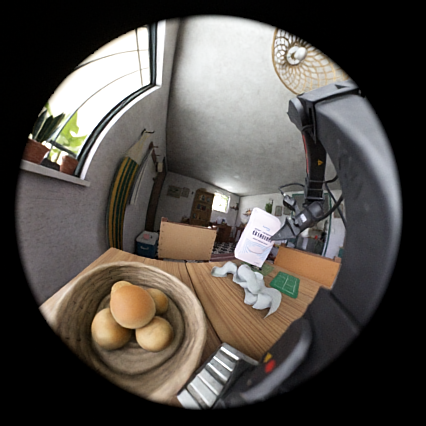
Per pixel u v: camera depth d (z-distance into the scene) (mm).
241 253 230
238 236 3593
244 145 1048
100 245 252
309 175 104
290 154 737
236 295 165
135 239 1026
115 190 365
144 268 140
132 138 349
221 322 77
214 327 64
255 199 3132
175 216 2871
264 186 2219
